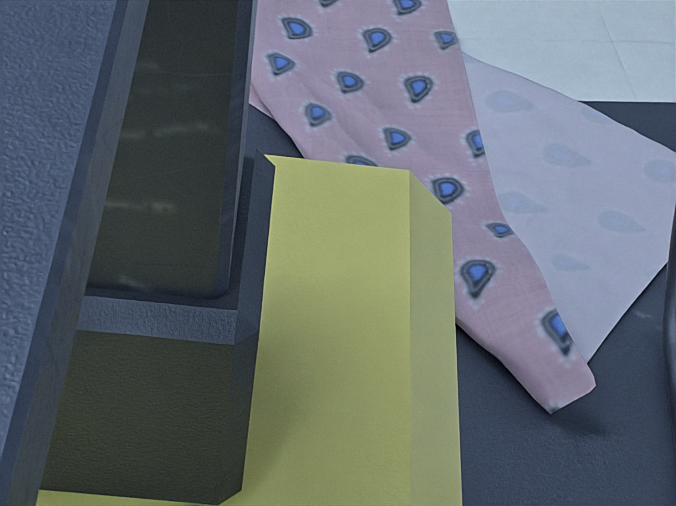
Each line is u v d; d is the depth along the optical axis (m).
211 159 0.238
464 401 0.491
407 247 0.349
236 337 0.257
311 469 0.298
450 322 0.348
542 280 0.501
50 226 0.137
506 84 0.608
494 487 0.466
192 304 0.257
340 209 0.357
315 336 0.325
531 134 0.592
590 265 0.543
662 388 0.505
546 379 0.482
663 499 0.470
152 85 0.229
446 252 0.365
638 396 0.501
